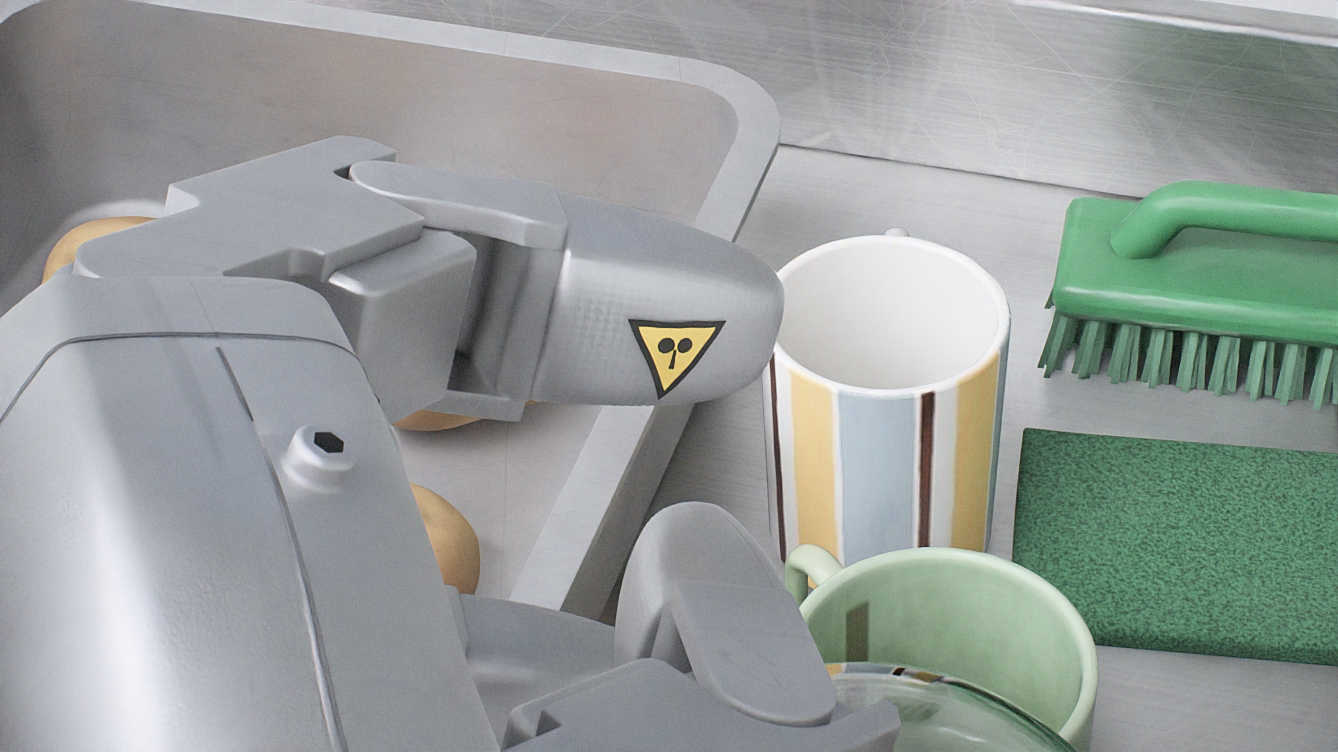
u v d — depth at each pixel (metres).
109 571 0.192
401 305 0.257
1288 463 0.830
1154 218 0.854
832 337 0.810
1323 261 0.864
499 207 0.277
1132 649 0.775
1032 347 0.895
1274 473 0.826
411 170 0.281
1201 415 0.864
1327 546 0.798
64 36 0.924
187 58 0.920
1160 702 0.757
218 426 0.207
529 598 0.661
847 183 0.979
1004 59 0.943
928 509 0.764
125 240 0.240
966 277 0.783
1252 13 0.912
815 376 0.736
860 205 0.967
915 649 0.724
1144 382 0.878
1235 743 0.743
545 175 0.903
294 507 0.202
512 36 0.888
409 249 0.264
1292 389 0.865
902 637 0.720
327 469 0.205
